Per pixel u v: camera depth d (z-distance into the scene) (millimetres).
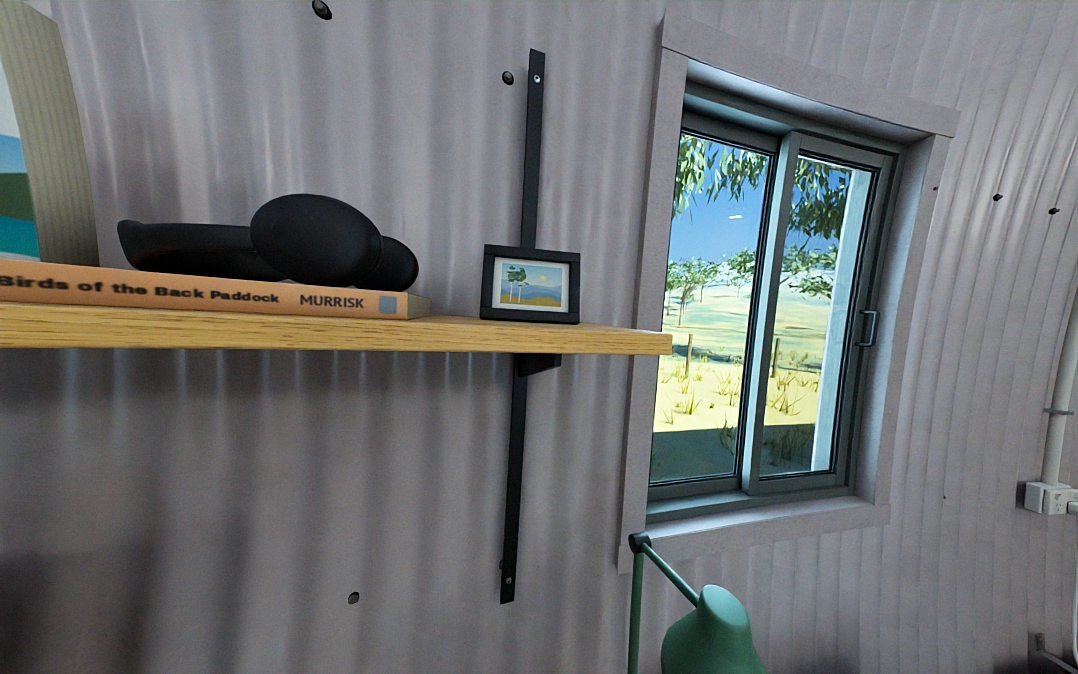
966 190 798
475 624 502
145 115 345
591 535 564
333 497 425
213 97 370
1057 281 945
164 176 351
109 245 354
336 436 419
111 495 373
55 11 336
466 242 457
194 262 275
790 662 741
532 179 455
